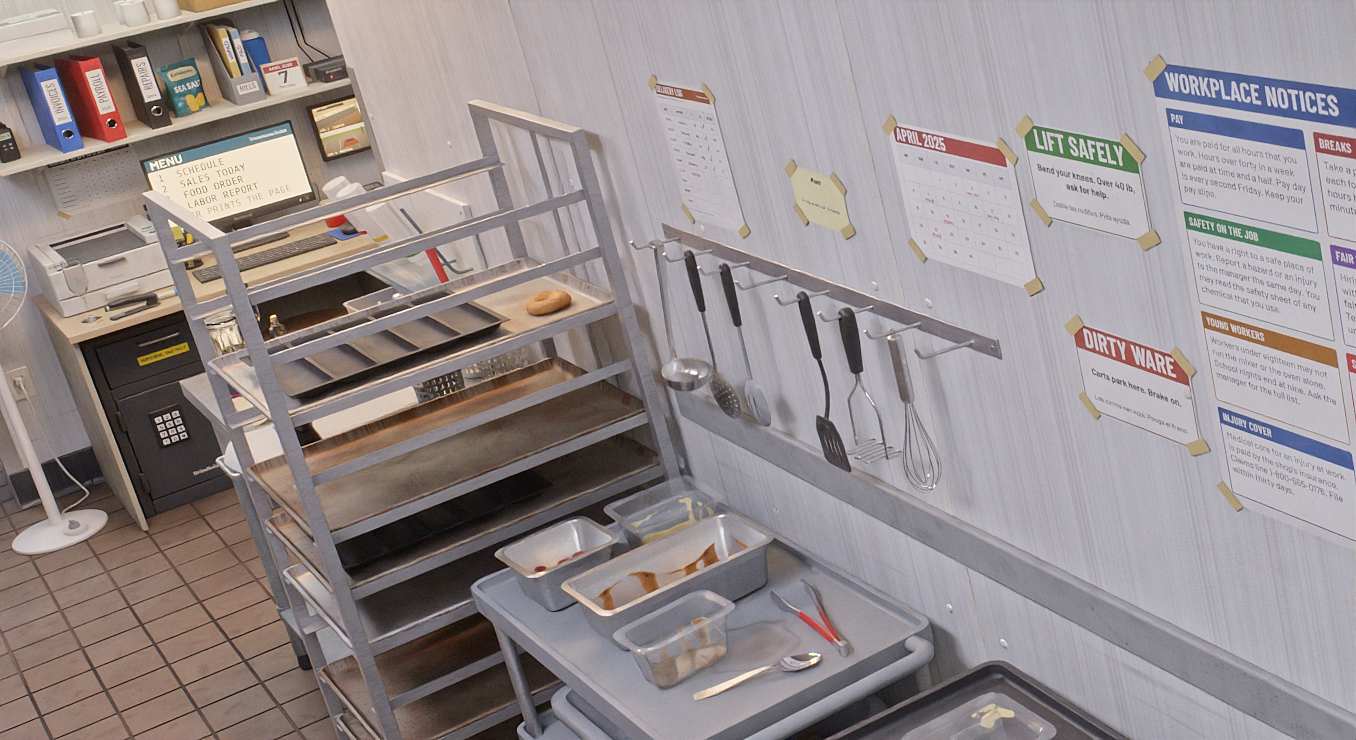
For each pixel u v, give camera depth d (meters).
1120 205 2.162
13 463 6.087
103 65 6.067
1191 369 2.158
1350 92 1.789
